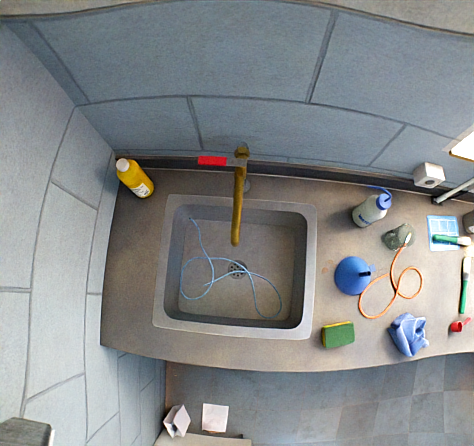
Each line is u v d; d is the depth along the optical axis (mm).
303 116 569
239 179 570
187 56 414
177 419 1273
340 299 765
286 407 1456
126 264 798
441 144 551
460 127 461
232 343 741
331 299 766
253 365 724
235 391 1493
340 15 290
